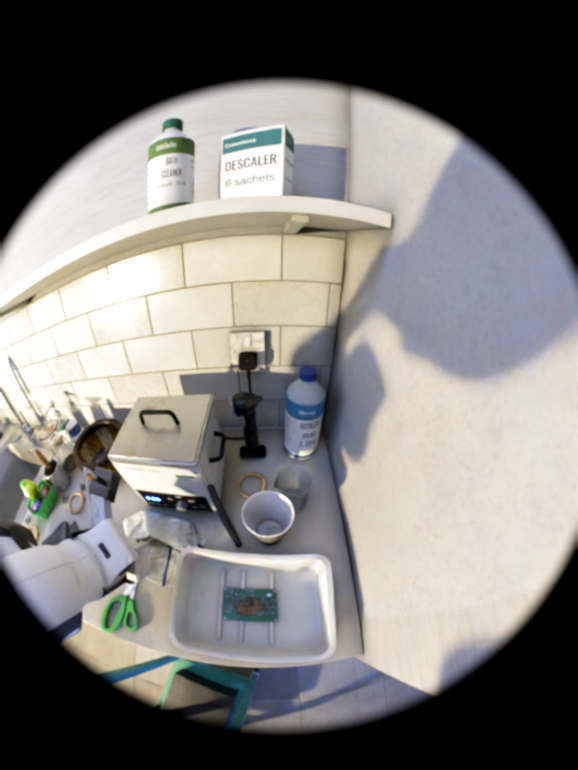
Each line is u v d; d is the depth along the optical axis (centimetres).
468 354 13.1
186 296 41.1
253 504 39.5
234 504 47.8
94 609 21.0
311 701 40.2
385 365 28.2
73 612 8.4
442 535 14.7
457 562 11.7
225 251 36.1
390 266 22.8
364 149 17.6
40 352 40.7
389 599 20.5
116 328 42.8
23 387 46.9
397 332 24.2
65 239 24.5
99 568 15.1
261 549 39.9
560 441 5.1
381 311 27.6
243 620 27.0
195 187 26.3
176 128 11.6
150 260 34.4
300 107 15.0
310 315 46.2
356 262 33.2
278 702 40.1
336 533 42.7
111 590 14.8
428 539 16.6
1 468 40.9
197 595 30.3
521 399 8.2
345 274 39.6
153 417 39.9
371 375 33.0
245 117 16.4
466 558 10.8
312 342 50.4
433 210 11.9
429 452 18.8
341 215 18.9
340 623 27.0
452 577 11.5
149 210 19.3
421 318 19.0
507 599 5.3
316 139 20.6
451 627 8.8
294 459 58.3
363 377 36.2
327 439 61.7
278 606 30.2
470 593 8.8
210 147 20.5
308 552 39.5
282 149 16.5
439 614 11.0
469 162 5.4
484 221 7.3
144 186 23.3
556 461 5.2
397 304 23.2
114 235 16.8
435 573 13.9
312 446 55.5
